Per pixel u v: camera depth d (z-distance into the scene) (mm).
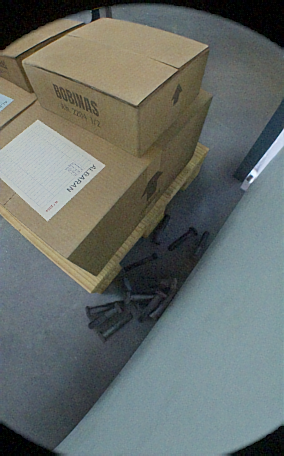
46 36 409
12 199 360
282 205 260
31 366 600
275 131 556
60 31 417
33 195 361
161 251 726
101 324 647
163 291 682
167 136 408
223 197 799
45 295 673
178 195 799
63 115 412
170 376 219
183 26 1269
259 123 937
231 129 917
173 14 1363
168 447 118
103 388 586
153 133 373
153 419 173
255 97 1002
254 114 957
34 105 440
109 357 616
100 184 371
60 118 424
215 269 390
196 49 333
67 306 663
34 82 365
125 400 309
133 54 322
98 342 630
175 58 318
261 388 93
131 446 163
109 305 643
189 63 323
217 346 172
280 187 327
